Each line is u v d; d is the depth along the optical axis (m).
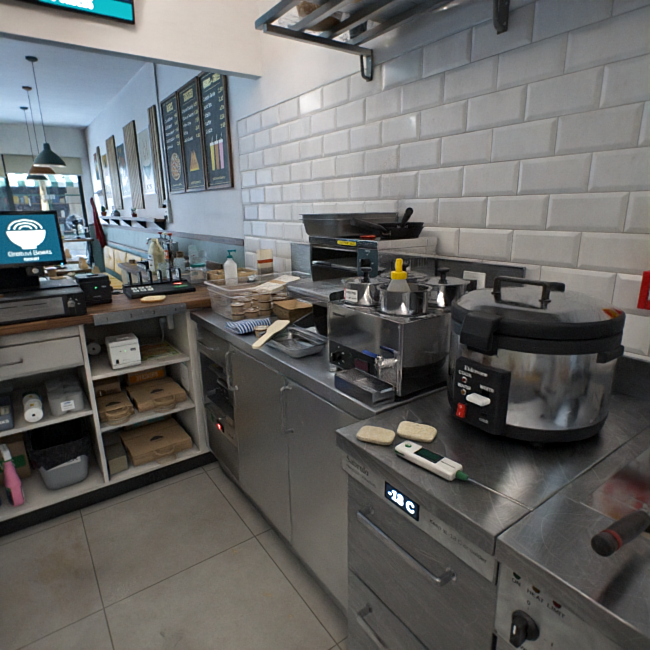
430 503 0.755
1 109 5.608
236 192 2.850
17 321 1.733
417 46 1.495
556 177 1.194
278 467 1.614
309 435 1.378
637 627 0.508
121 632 1.473
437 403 1.093
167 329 2.490
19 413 1.972
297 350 1.399
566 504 0.718
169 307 2.061
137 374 2.457
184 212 3.754
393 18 1.449
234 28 2.217
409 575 0.886
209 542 1.866
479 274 1.417
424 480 0.786
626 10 1.009
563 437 0.858
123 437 2.385
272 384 1.538
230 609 1.552
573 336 0.799
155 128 3.954
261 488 1.787
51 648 1.423
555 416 0.844
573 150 1.149
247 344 1.615
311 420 1.352
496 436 0.932
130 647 1.422
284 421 1.439
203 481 2.286
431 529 0.788
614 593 0.553
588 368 0.822
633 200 1.056
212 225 3.282
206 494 2.181
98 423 2.015
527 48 1.201
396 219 1.718
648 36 0.982
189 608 1.558
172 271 3.258
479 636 0.754
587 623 0.554
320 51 1.921
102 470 2.100
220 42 2.192
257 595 1.606
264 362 1.572
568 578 0.576
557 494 0.743
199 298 2.181
